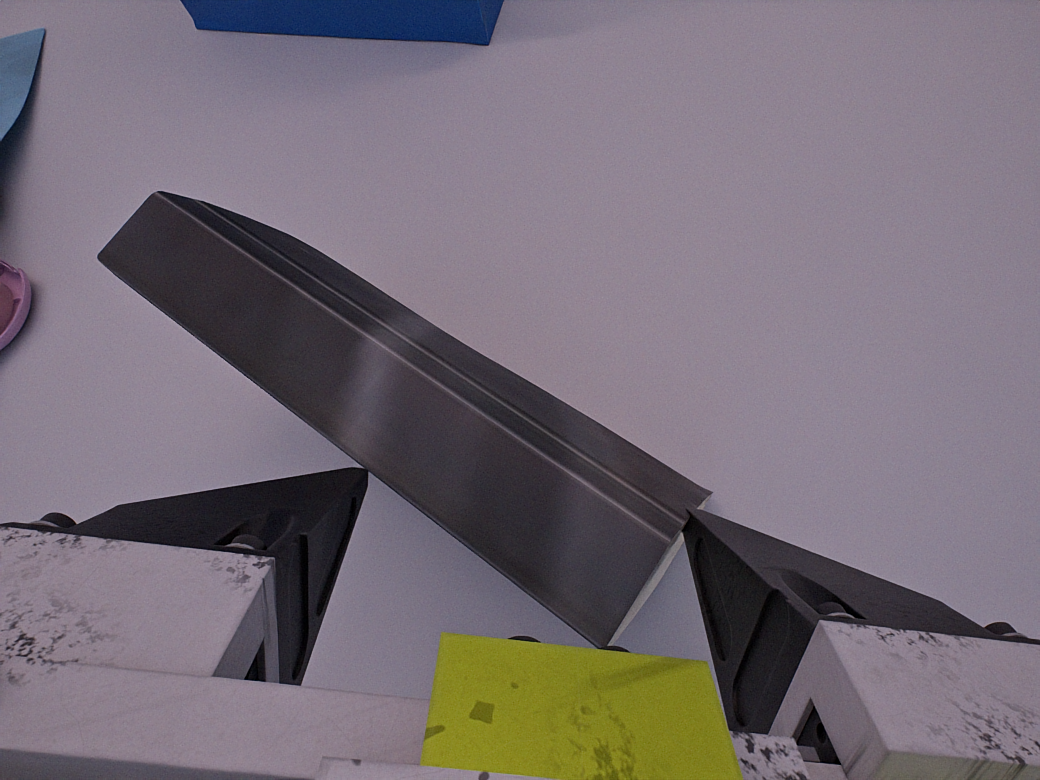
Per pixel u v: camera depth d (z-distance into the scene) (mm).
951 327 250
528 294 284
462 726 58
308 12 349
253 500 118
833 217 274
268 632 91
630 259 282
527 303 283
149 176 346
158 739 63
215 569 86
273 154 337
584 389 265
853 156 283
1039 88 280
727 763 58
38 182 358
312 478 139
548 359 272
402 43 351
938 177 273
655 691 64
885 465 236
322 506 120
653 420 256
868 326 255
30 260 338
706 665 68
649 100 311
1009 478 228
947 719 80
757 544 134
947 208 267
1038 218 259
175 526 100
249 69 363
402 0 329
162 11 392
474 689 61
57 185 355
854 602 106
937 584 220
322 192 323
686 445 250
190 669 72
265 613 88
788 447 244
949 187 270
